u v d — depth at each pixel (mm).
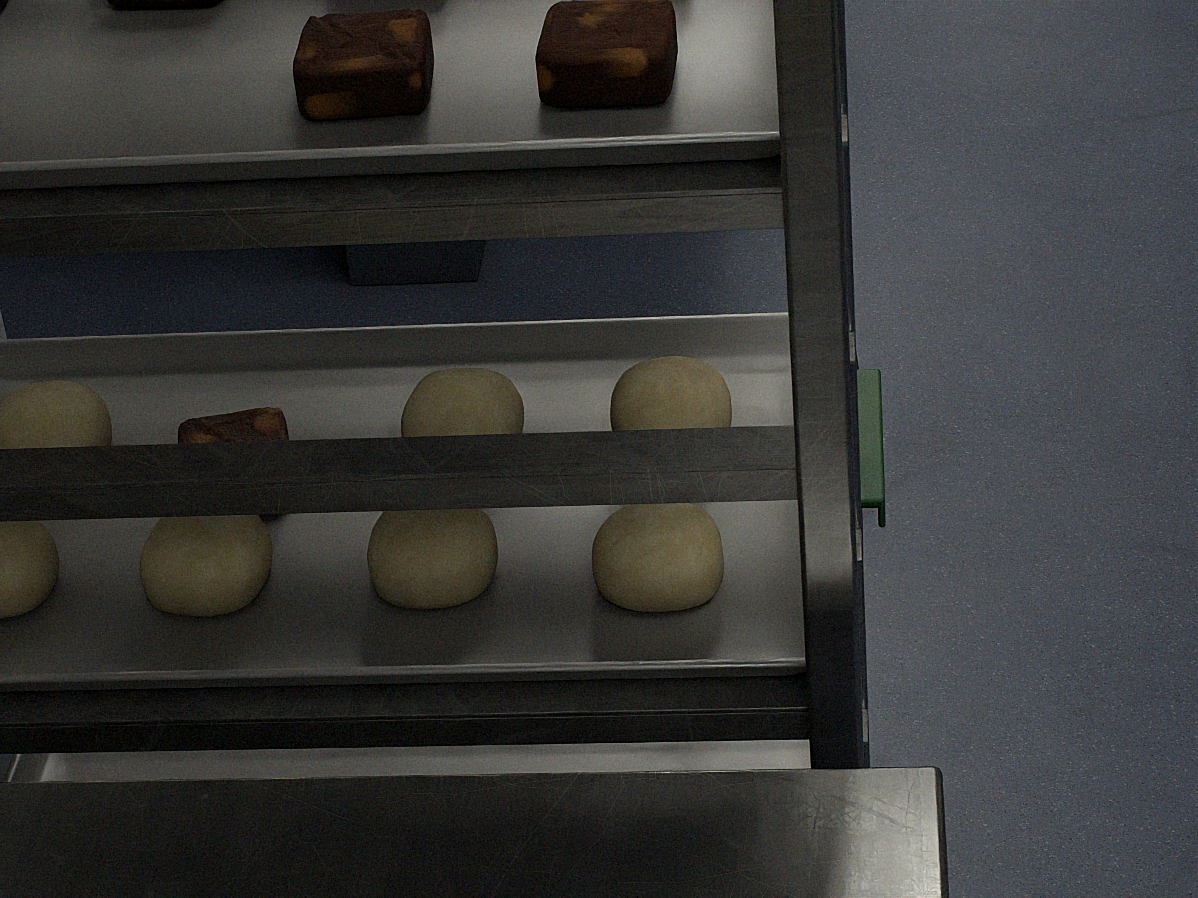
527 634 1367
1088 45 3807
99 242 1188
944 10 3940
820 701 1270
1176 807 2495
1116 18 3871
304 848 1189
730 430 1254
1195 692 2628
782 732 1314
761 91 1222
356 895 1162
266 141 1222
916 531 2884
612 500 1245
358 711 1330
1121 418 3030
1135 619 2730
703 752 1714
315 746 1339
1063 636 2717
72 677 1338
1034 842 2472
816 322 1156
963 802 2525
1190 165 3497
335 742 1337
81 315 3411
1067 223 3399
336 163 1176
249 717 1333
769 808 1186
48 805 1228
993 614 2755
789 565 1397
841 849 1161
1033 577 2801
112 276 3488
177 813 1216
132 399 1585
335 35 1244
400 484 1249
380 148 1166
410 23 1250
